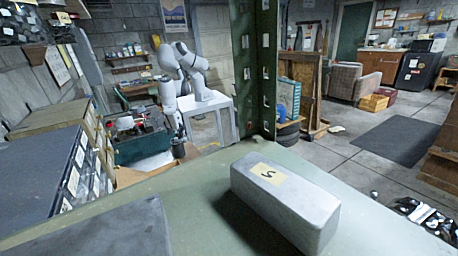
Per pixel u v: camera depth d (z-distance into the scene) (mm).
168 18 3407
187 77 3660
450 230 982
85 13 698
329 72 4176
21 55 736
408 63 4157
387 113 3409
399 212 1094
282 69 3060
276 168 164
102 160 627
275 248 134
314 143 2729
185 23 3589
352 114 3486
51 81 951
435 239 131
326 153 2496
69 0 480
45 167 339
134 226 121
